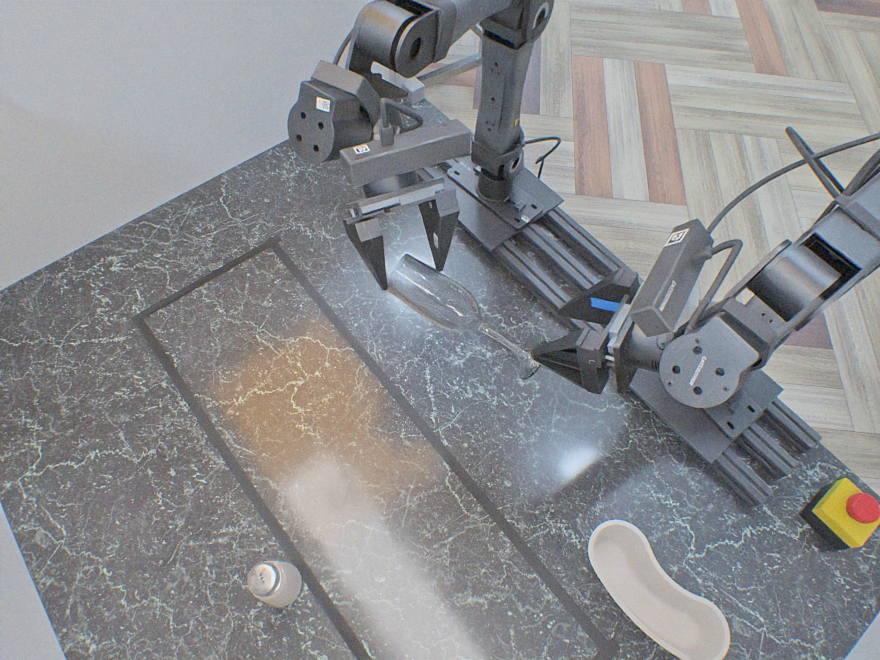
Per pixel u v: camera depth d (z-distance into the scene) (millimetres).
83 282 993
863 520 730
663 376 451
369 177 515
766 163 2372
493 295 988
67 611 738
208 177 1107
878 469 1733
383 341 941
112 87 862
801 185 2314
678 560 778
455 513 807
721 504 816
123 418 871
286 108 1110
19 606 691
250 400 888
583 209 2233
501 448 855
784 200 2272
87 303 972
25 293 980
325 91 503
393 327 955
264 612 742
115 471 830
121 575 761
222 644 723
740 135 2453
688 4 2936
